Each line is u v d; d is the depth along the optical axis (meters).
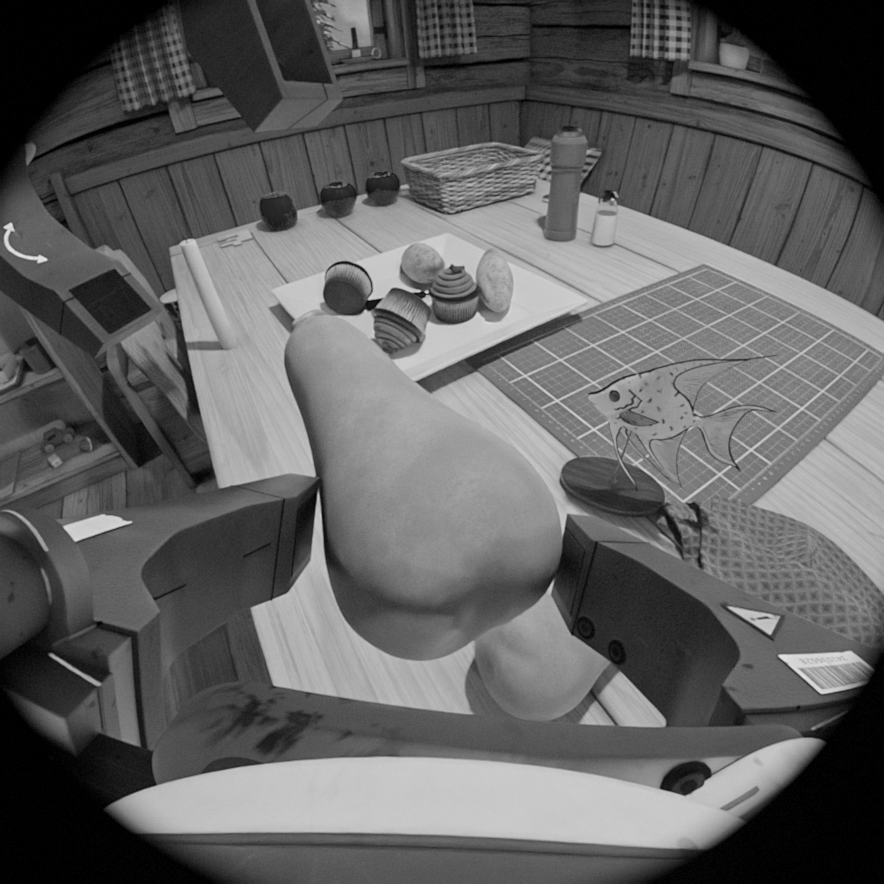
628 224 0.774
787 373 0.440
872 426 0.379
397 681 0.261
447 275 0.512
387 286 0.627
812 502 0.326
